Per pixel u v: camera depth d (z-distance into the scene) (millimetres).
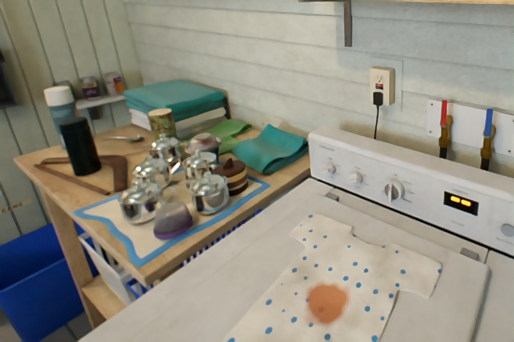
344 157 857
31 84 1408
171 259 673
